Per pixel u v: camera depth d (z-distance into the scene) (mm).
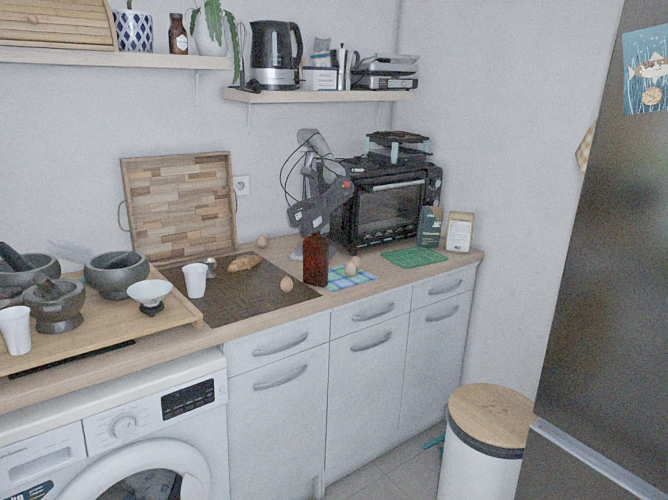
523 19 1765
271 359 1558
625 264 999
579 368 1121
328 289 1682
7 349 1186
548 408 1206
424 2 2099
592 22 1585
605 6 1547
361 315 1755
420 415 2201
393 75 2114
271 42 1708
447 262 1958
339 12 2034
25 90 1471
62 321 1261
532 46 1756
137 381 1281
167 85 1709
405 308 1898
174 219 1840
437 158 2198
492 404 1608
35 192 1567
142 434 1310
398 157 2094
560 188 1768
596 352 1082
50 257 1447
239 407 1538
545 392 1204
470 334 2234
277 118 2008
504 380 2128
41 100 1502
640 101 924
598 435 1115
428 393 2186
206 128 1840
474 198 2076
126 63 1408
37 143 1530
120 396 1235
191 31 1523
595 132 998
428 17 2097
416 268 1887
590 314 1077
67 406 1182
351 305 1693
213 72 1792
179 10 1660
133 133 1689
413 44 2189
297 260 1921
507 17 1812
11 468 1161
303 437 1765
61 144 1570
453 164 2132
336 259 1946
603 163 997
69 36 1282
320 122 2142
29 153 1525
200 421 1437
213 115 1841
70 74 1527
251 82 1664
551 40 1699
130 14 1424
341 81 1910
